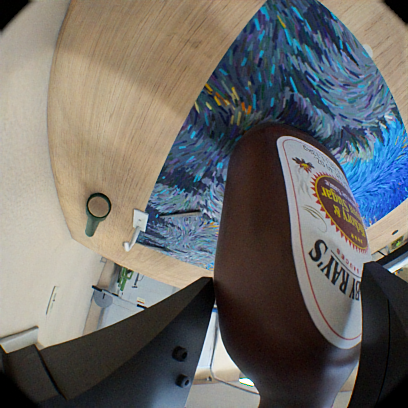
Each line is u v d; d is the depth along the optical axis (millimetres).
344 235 54
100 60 85
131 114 126
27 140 110
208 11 58
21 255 155
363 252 55
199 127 130
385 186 124
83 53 76
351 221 62
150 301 2867
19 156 106
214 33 72
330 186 70
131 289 2794
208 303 65
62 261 400
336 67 67
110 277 2714
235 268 55
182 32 72
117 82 103
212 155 148
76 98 111
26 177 136
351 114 89
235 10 56
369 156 108
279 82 91
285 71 83
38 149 142
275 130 93
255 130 97
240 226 63
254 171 75
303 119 107
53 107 115
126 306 2551
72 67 85
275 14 52
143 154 158
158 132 138
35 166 150
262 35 67
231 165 102
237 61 86
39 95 92
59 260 369
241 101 108
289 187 64
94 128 138
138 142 148
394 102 59
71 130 140
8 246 115
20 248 151
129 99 115
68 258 461
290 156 77
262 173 72
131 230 285
